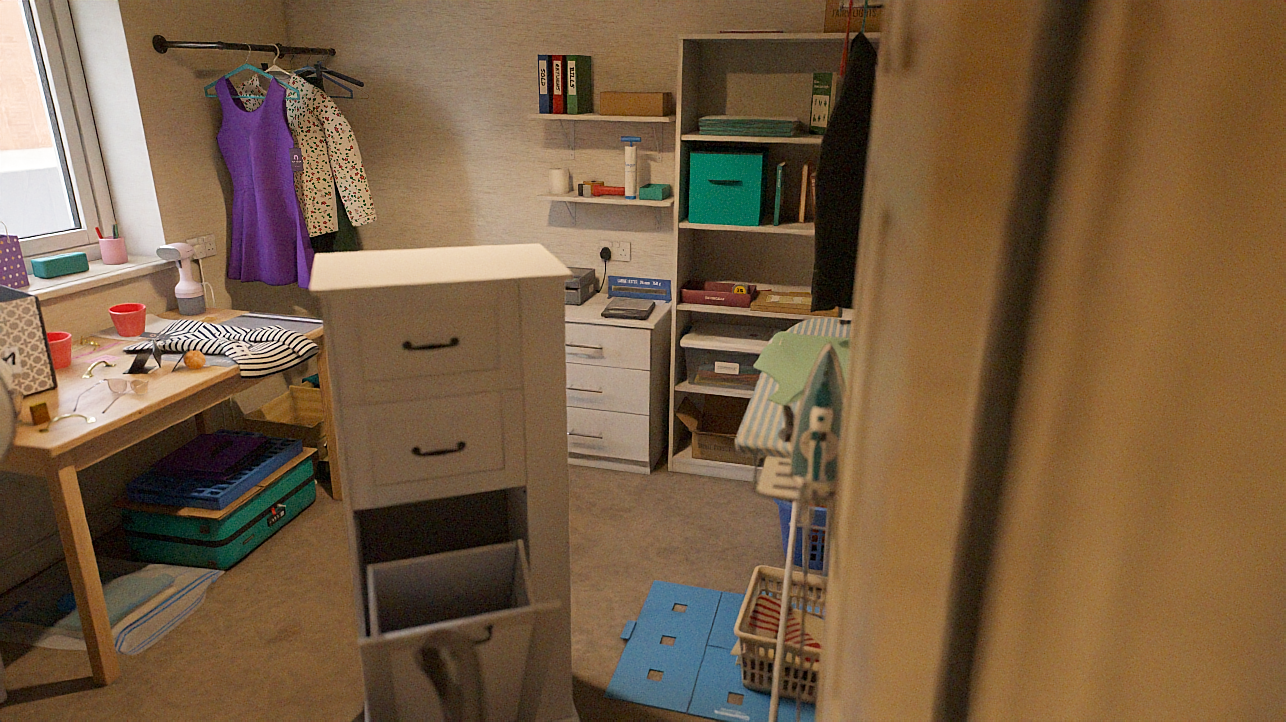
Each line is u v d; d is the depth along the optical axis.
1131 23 0.309
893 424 0.506
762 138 3.123
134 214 3.281
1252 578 0.314
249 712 2.275
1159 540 0.321
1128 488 0.316
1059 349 0.350
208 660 2.472
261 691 2.350
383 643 1.523
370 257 1.883
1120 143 0.321
